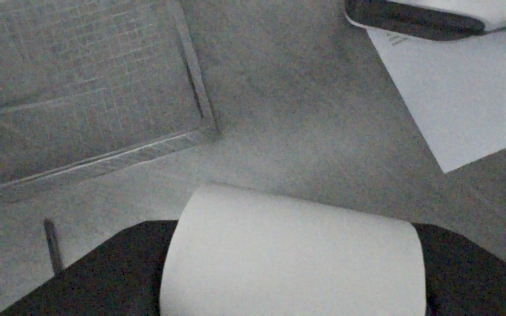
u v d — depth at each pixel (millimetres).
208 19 302
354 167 277
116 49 307
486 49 277
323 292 73
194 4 305
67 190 297
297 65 291
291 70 291
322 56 289
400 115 278
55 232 294
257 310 76
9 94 311
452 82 277
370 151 278
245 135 288
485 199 266
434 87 278
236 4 301
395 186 273
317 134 283
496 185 267
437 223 268
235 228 81
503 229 263
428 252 82
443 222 267
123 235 93
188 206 86
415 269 74
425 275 75
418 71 280
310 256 76
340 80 286
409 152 275
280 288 75
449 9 230
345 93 284
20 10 318
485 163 269
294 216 84
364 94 283
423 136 274
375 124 280
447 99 276
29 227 297
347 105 283
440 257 80
